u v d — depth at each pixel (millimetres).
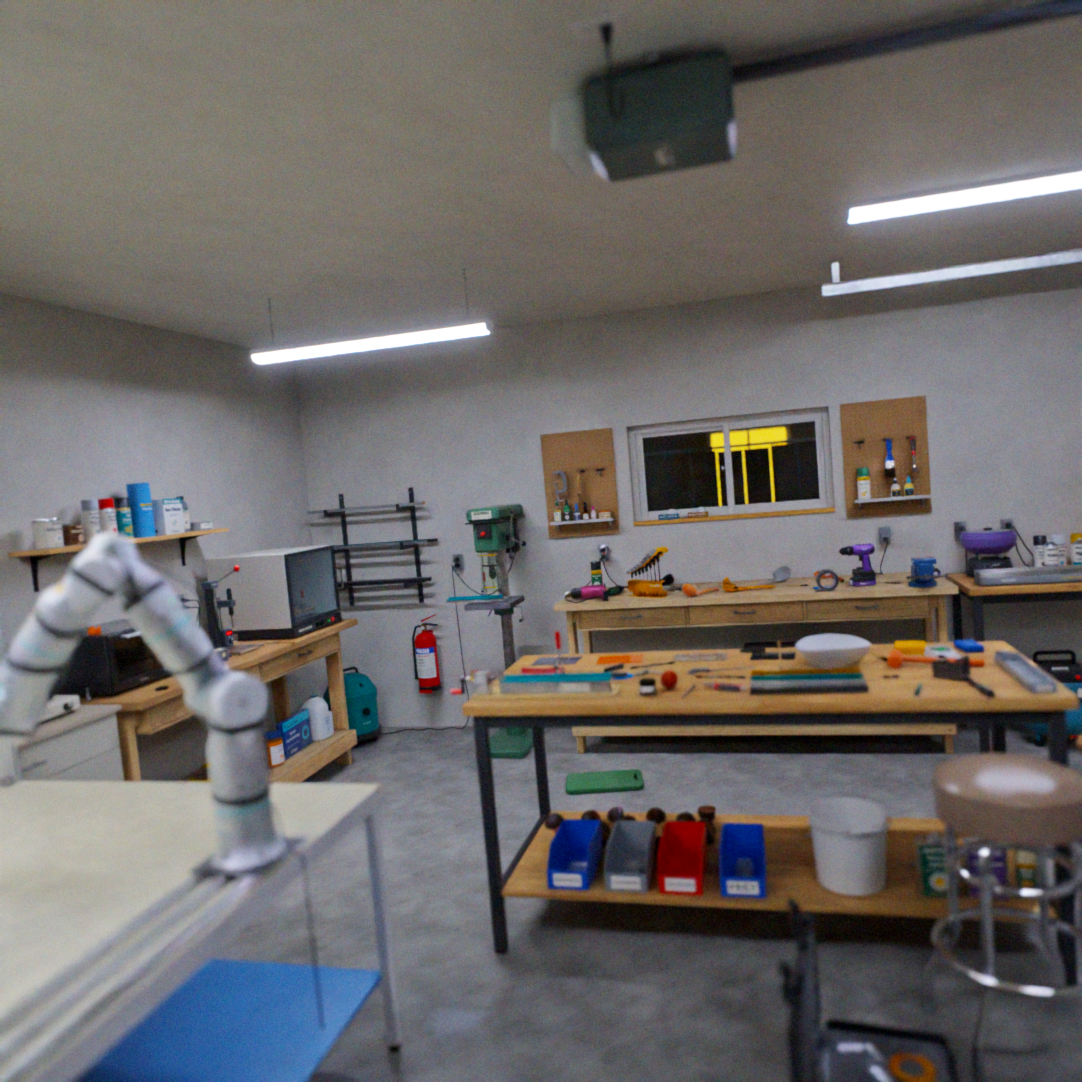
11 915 1789
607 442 5240
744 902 2663
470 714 2807
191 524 4471
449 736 5482
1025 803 1991
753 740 4881
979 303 4661
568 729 5409
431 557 5640
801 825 3186
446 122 2290
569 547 5389
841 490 4934
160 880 1897
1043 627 4724
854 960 2674
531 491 5420
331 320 4691
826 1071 2024
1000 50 2150
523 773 4662
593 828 3092
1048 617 4713
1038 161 3037
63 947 1635
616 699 2720
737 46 2012
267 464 5392
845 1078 1997
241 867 1860
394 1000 2422
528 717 2793
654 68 1996
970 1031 2305
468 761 4947
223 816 1875
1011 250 4420
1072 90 2439
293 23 1754
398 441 5626
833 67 2164
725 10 1849
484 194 2881
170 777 4356
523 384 5370
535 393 5355
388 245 3374
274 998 2353
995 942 2705
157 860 2009
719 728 4647
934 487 4804
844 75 2215
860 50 1984
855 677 2704
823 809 2840
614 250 3743
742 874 2796
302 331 4924
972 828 2060
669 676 2752
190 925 1641
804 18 1911
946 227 3842
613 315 5184
